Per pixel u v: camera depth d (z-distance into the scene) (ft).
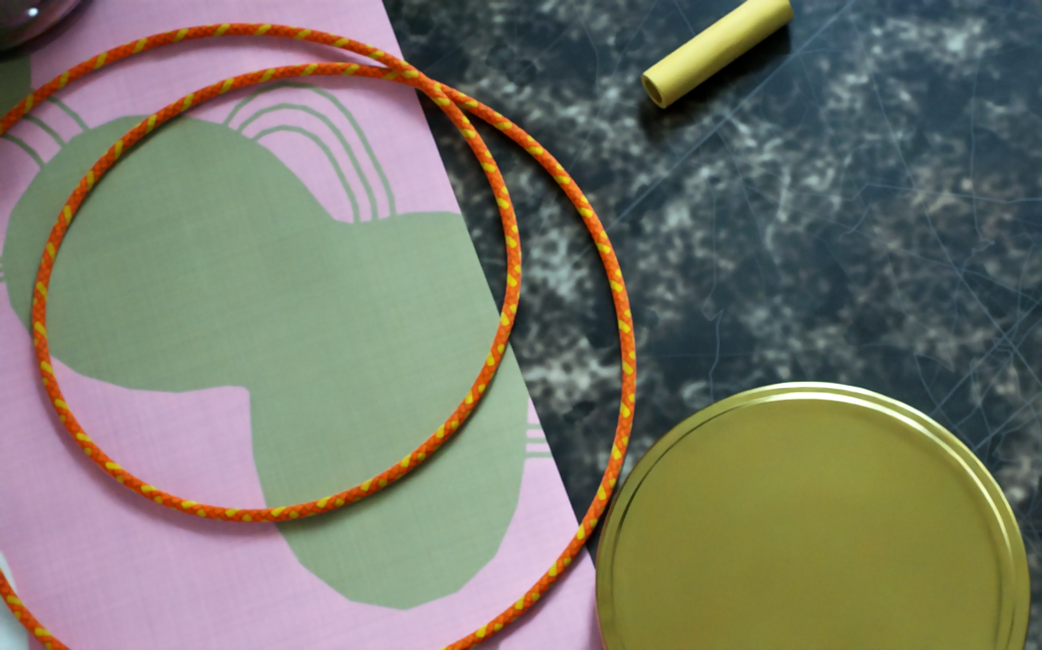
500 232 1.569
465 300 1.546
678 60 1.578
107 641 1.469
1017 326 1.509
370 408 1.520
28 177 1.614
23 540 1.502
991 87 1.583
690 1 1.632
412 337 1.538
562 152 1.591
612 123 1.597
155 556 1.490
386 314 1.547
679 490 1.446
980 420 1.485
